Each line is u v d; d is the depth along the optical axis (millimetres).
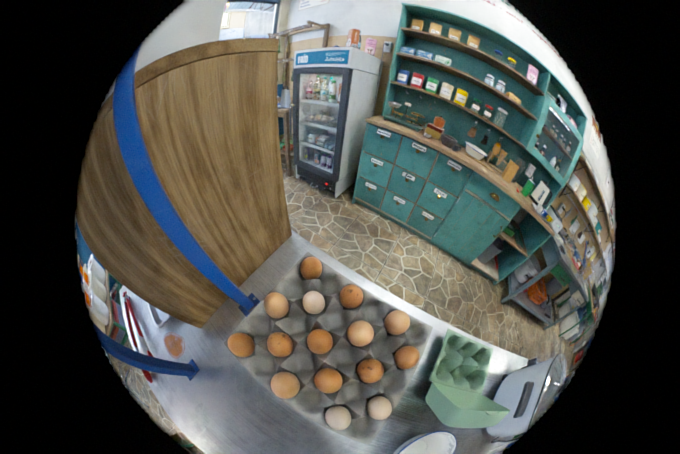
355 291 266
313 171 1693
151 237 100
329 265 357
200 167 136
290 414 149
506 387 122
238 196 210
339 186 1717
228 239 224
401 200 1446
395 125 1123
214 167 154
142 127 51
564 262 486
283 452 84
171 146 92
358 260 1366
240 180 200
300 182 1967
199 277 188
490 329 965
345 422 127
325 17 922
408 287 1244
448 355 229
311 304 251
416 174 1224
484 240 1123
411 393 189
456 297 1196
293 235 397
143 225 87
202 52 58
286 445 99
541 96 361
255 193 238
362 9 740
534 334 800
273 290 276
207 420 79
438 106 1142
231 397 141
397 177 1338
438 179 1137
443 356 212
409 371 202
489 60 522
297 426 134
